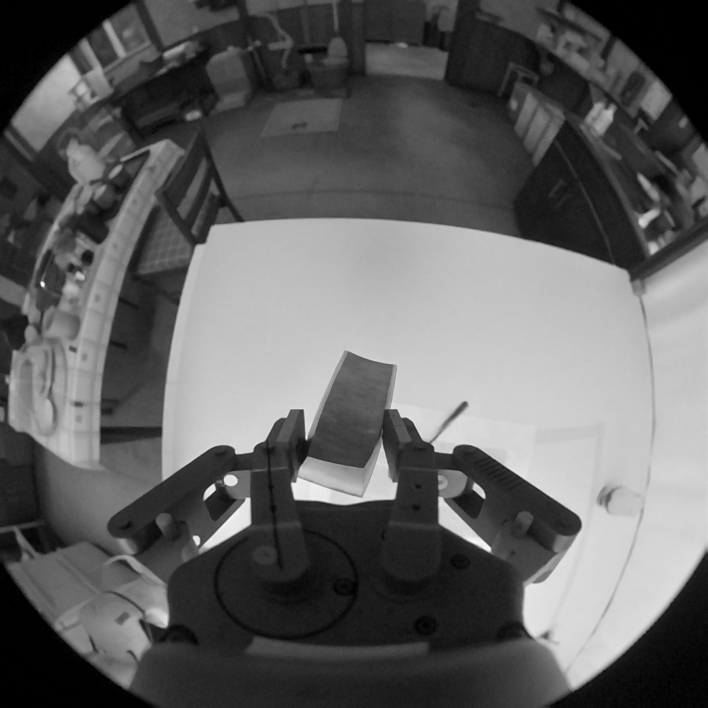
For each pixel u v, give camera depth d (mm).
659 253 355
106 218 616
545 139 1282
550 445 420
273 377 467
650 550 245
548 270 501
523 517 55
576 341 464
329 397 147
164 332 1318
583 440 416
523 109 1399
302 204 1465
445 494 92
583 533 364
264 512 57
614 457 399
